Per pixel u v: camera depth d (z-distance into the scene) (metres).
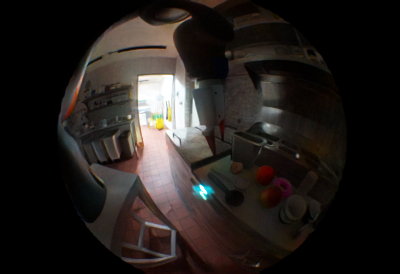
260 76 0.549
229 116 0.976
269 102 0.513
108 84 1.165
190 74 0.165
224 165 0.414
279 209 0.156
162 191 1.128
